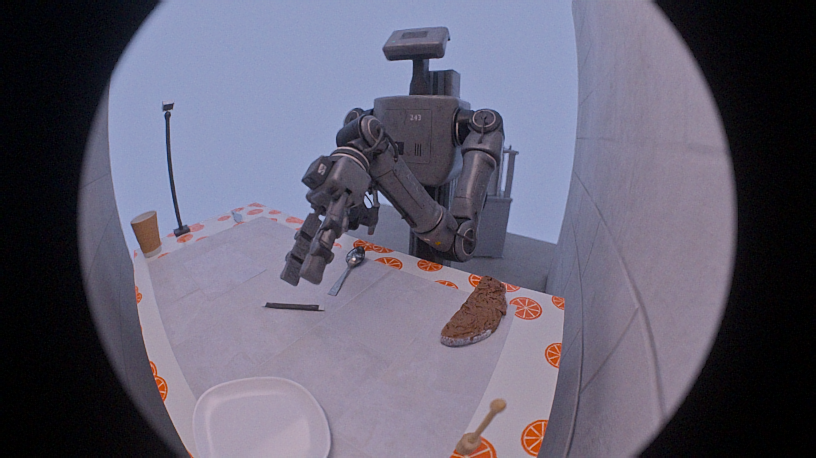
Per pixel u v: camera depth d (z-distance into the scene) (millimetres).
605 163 546
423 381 265
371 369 280
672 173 174
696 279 102
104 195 448
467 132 686
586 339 384
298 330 330
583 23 700
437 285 458
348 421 205
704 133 95
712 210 90
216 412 162
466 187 590
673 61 121
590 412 207
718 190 80
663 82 164
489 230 1899
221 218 716
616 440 109
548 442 277
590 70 732
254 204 859
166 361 197
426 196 480
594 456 123
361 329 347
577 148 1214
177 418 128
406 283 462
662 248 186
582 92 1020
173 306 305
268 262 496
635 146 312
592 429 171
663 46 133
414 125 708
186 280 385
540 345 308
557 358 278
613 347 245
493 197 1811
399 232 2394
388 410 224
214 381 206
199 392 180
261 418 179
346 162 313
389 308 395
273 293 402
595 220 594
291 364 269
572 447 186
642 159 279
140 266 380
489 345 318
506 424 198
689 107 114
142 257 418
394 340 330
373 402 233
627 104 339
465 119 647
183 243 529
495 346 316
